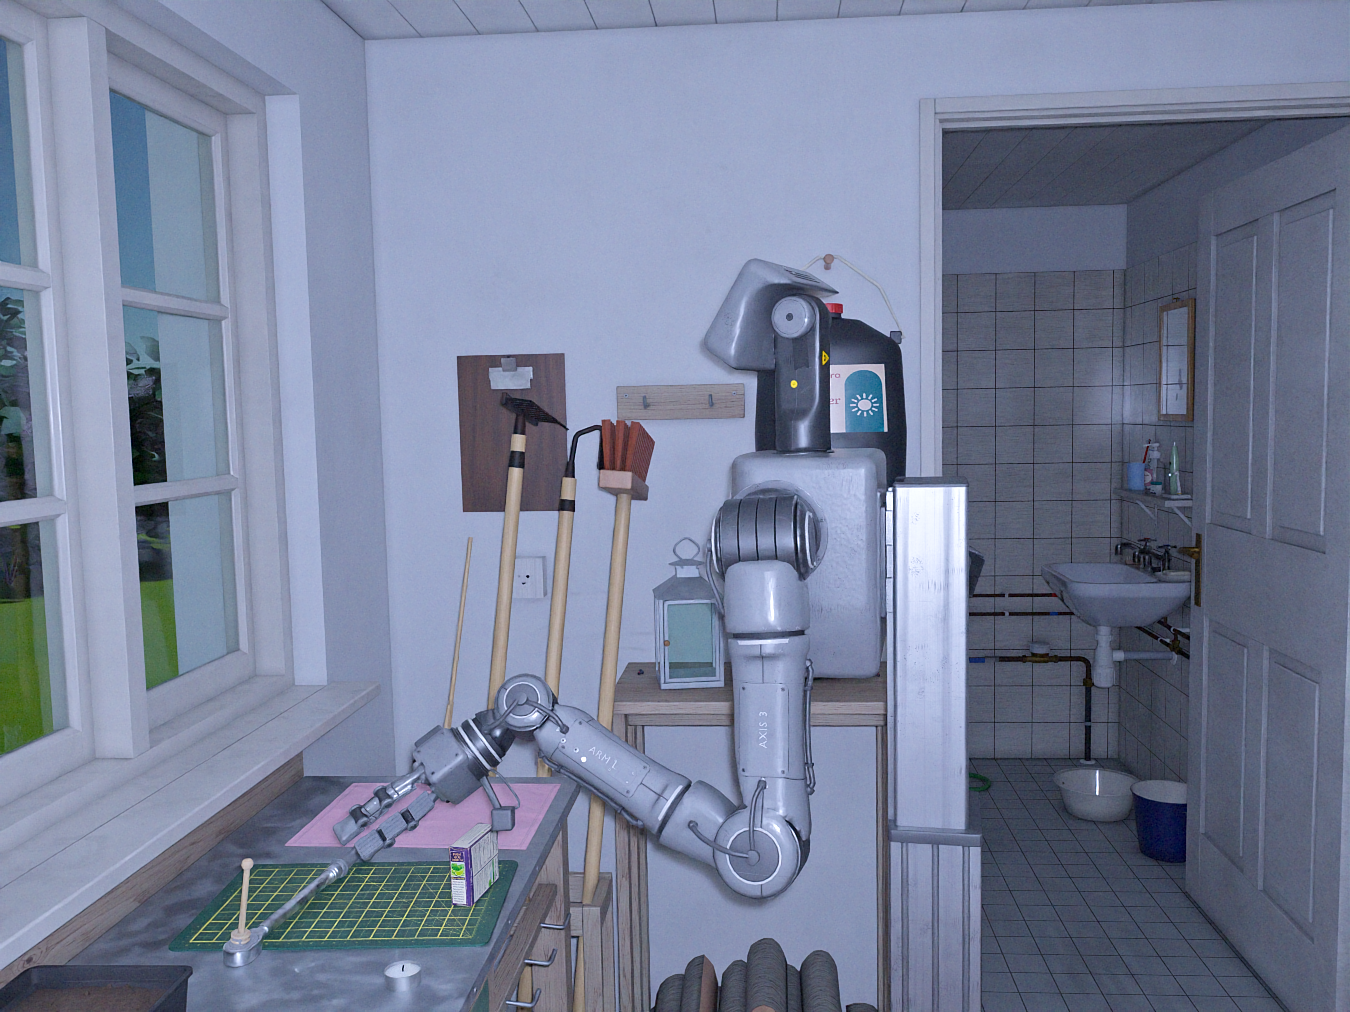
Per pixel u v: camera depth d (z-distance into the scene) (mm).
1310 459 2550
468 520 2395
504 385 2350
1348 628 2383
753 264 1379
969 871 1393
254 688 1952
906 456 2314
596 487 2368
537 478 2372
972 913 1396
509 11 2173
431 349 2369
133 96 1691
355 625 2229
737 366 1417
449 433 2382
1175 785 3719
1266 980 2803
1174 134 3289
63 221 1501
